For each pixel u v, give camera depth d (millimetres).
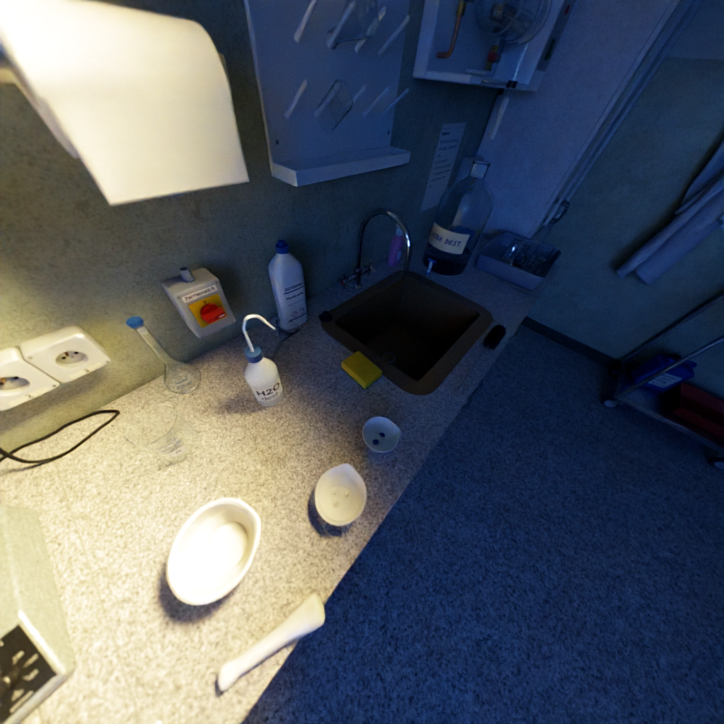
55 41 230
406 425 585
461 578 1100
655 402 1646
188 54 293
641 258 1443
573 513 1306
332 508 458
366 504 472
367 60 559
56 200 356
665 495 1403
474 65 784
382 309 1028
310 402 606
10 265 359
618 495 1384
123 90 269
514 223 1243
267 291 734
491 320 865
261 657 326
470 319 929
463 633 990
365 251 986
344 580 1066
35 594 331
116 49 255
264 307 760
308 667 904
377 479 502
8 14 213
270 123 489
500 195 1220
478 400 1729
